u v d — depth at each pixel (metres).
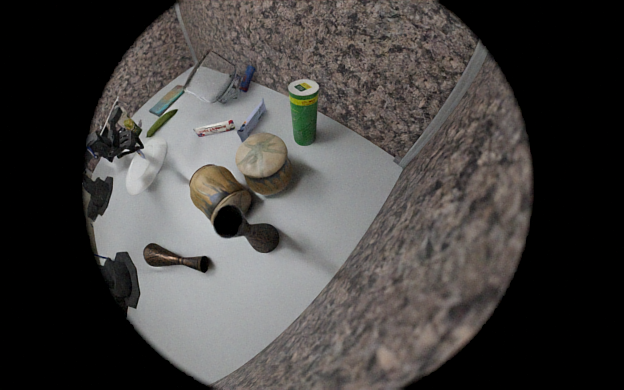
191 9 0.365
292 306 0.300
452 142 0.168
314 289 0.316
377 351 0.061
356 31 0.245
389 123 0.384
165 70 0.648
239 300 0.301
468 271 0.050
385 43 0.231
